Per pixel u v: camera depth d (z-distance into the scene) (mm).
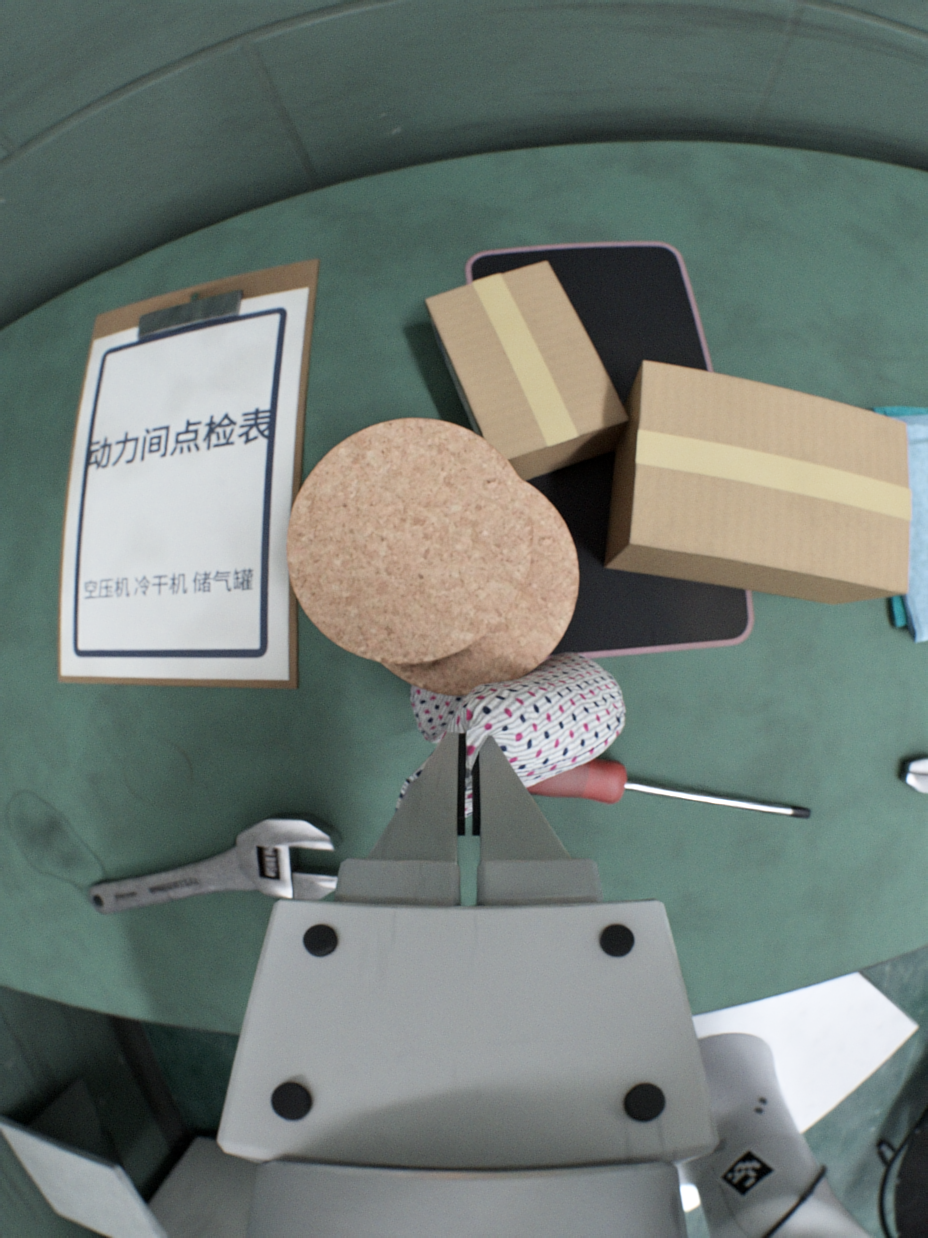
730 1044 432
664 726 326
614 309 328
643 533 247
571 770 308
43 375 385
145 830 366
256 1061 66
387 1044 70
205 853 360
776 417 240
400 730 344
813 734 314
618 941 83
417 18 219
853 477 234
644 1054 67
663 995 75
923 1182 788
